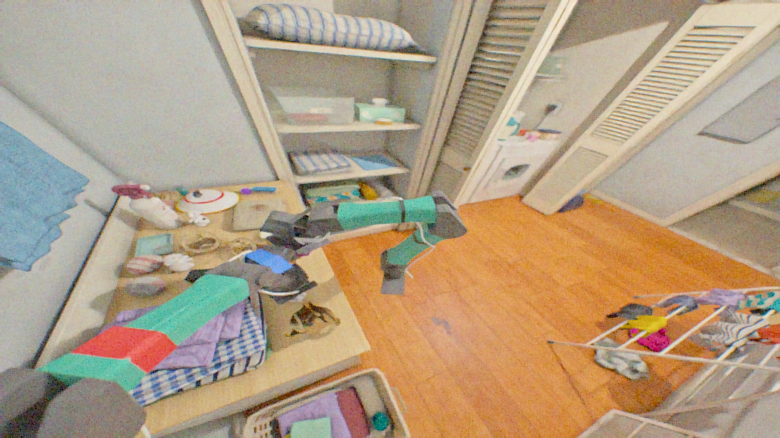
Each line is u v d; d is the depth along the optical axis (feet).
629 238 7.804
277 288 1.634
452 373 4.071
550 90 7.185
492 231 7.410
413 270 5.835
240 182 3.698
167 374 1.462
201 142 2.998
